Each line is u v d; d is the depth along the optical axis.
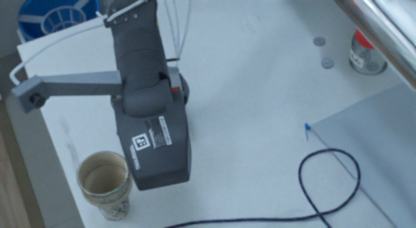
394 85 1.147
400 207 0.975
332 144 1.067
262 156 1.075
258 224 0.998
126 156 0.720
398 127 1.089
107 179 1.007
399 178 1.024
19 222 2.071
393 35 0.248
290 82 1.168
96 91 0.776
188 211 1.021
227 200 1.028
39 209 2.092
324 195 1.021
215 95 1.162
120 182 1.006
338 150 1.051
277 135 1.099
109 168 0.995
